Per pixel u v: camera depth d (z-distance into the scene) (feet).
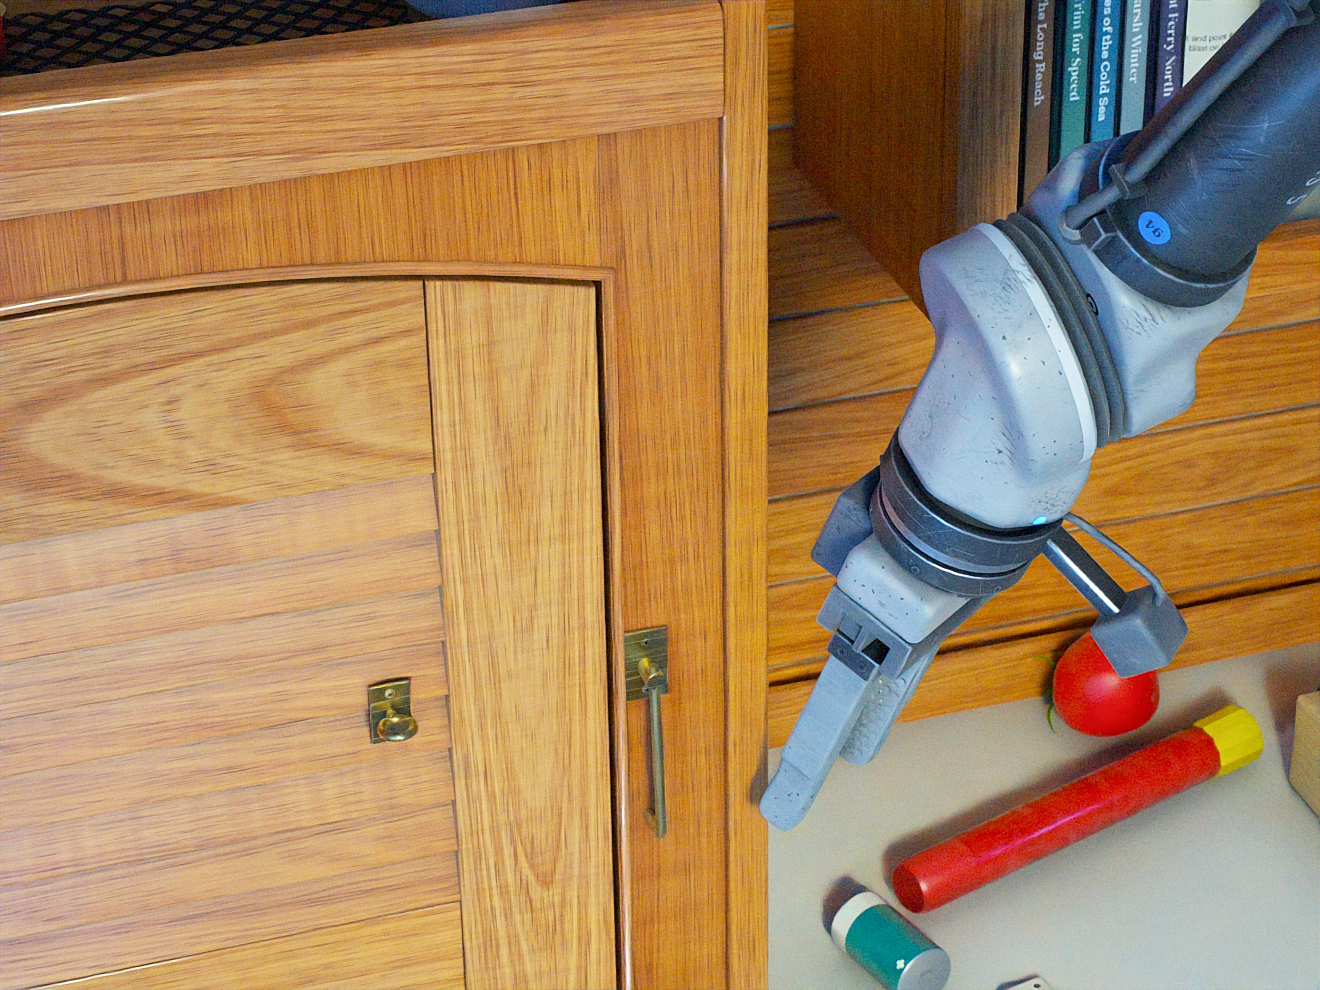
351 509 3.979
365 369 3.873
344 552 4.013
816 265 5.620
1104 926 5.485
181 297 3.754
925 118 4.856
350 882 4.251
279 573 3.994
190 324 3.774
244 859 4.178
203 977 4.225
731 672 4.233
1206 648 6.163
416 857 4.241
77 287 3.707
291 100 3.653
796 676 6.030
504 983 4.381
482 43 3.696
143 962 4.188
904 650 3.920
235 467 3.882
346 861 4.215
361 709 4.104
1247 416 6.084
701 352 4.003
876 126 5.069
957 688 6.025
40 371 3.744
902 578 3.895
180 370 3.798
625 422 4.017
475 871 4.276
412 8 4.132
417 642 4.083
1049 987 5.304
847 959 5.419
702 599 4.180
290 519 3.959
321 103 3.666
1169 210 3.438
